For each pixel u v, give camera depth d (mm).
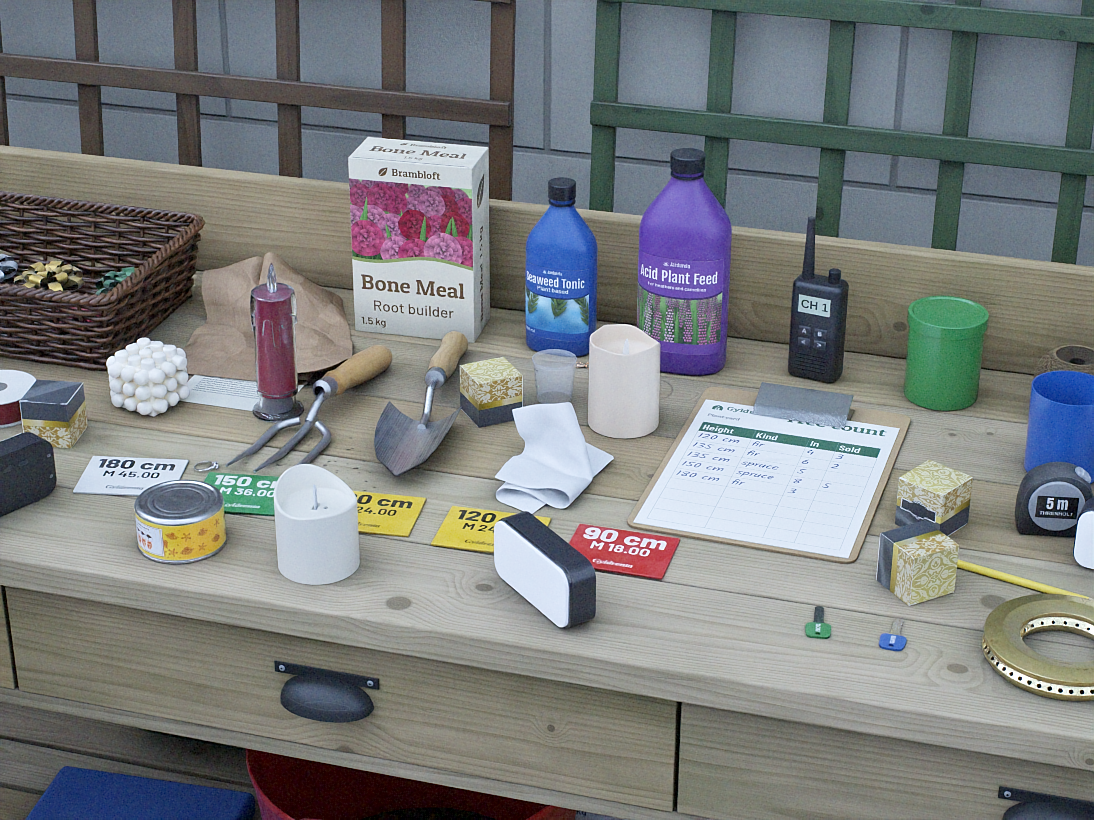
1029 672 1758
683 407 2244
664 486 2080
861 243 2317
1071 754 1722
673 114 2576
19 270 2553
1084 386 2109
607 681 1825
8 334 2327
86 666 2025
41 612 2011
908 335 2243
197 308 2471
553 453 2112
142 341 2240
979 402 2257
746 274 2362
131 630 1988
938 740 1754
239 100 2817
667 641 1838
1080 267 2259
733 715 1832
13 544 1982
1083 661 1811
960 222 2602
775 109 2607
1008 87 2510
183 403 2249
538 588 1866
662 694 1814
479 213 2345
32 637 2029
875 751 1806
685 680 1801
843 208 2638
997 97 2519
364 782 2455
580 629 1855
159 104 2855
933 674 1793
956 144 2490
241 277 2426
